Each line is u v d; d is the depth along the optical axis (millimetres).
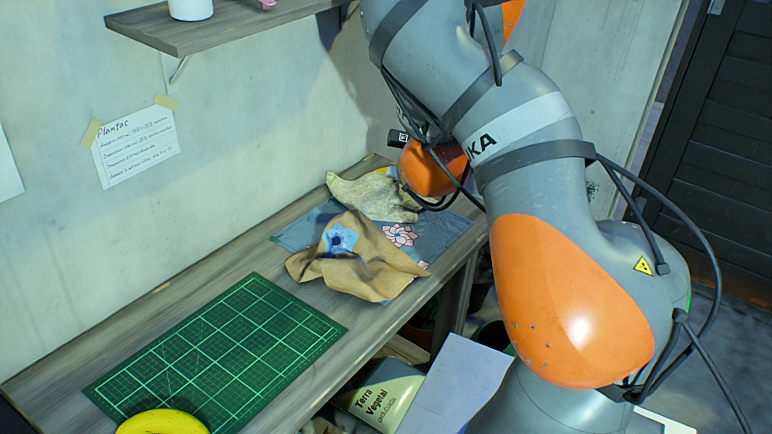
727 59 1992
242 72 1089
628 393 718
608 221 697
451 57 672
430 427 955
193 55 985
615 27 2153
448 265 1209
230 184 1181
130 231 1024
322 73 1279
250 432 878
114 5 841
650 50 2117
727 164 2144
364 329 1055
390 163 1515
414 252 1234
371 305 1104
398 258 1208
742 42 1952
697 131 2163
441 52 673
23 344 939
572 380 622
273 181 1288
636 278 618
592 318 601
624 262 623
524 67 685
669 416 1901
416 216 1322
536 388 771
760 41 1921
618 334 603
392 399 1522
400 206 1337
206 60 1011
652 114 3707
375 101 1494
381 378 1568
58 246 921
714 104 2079
